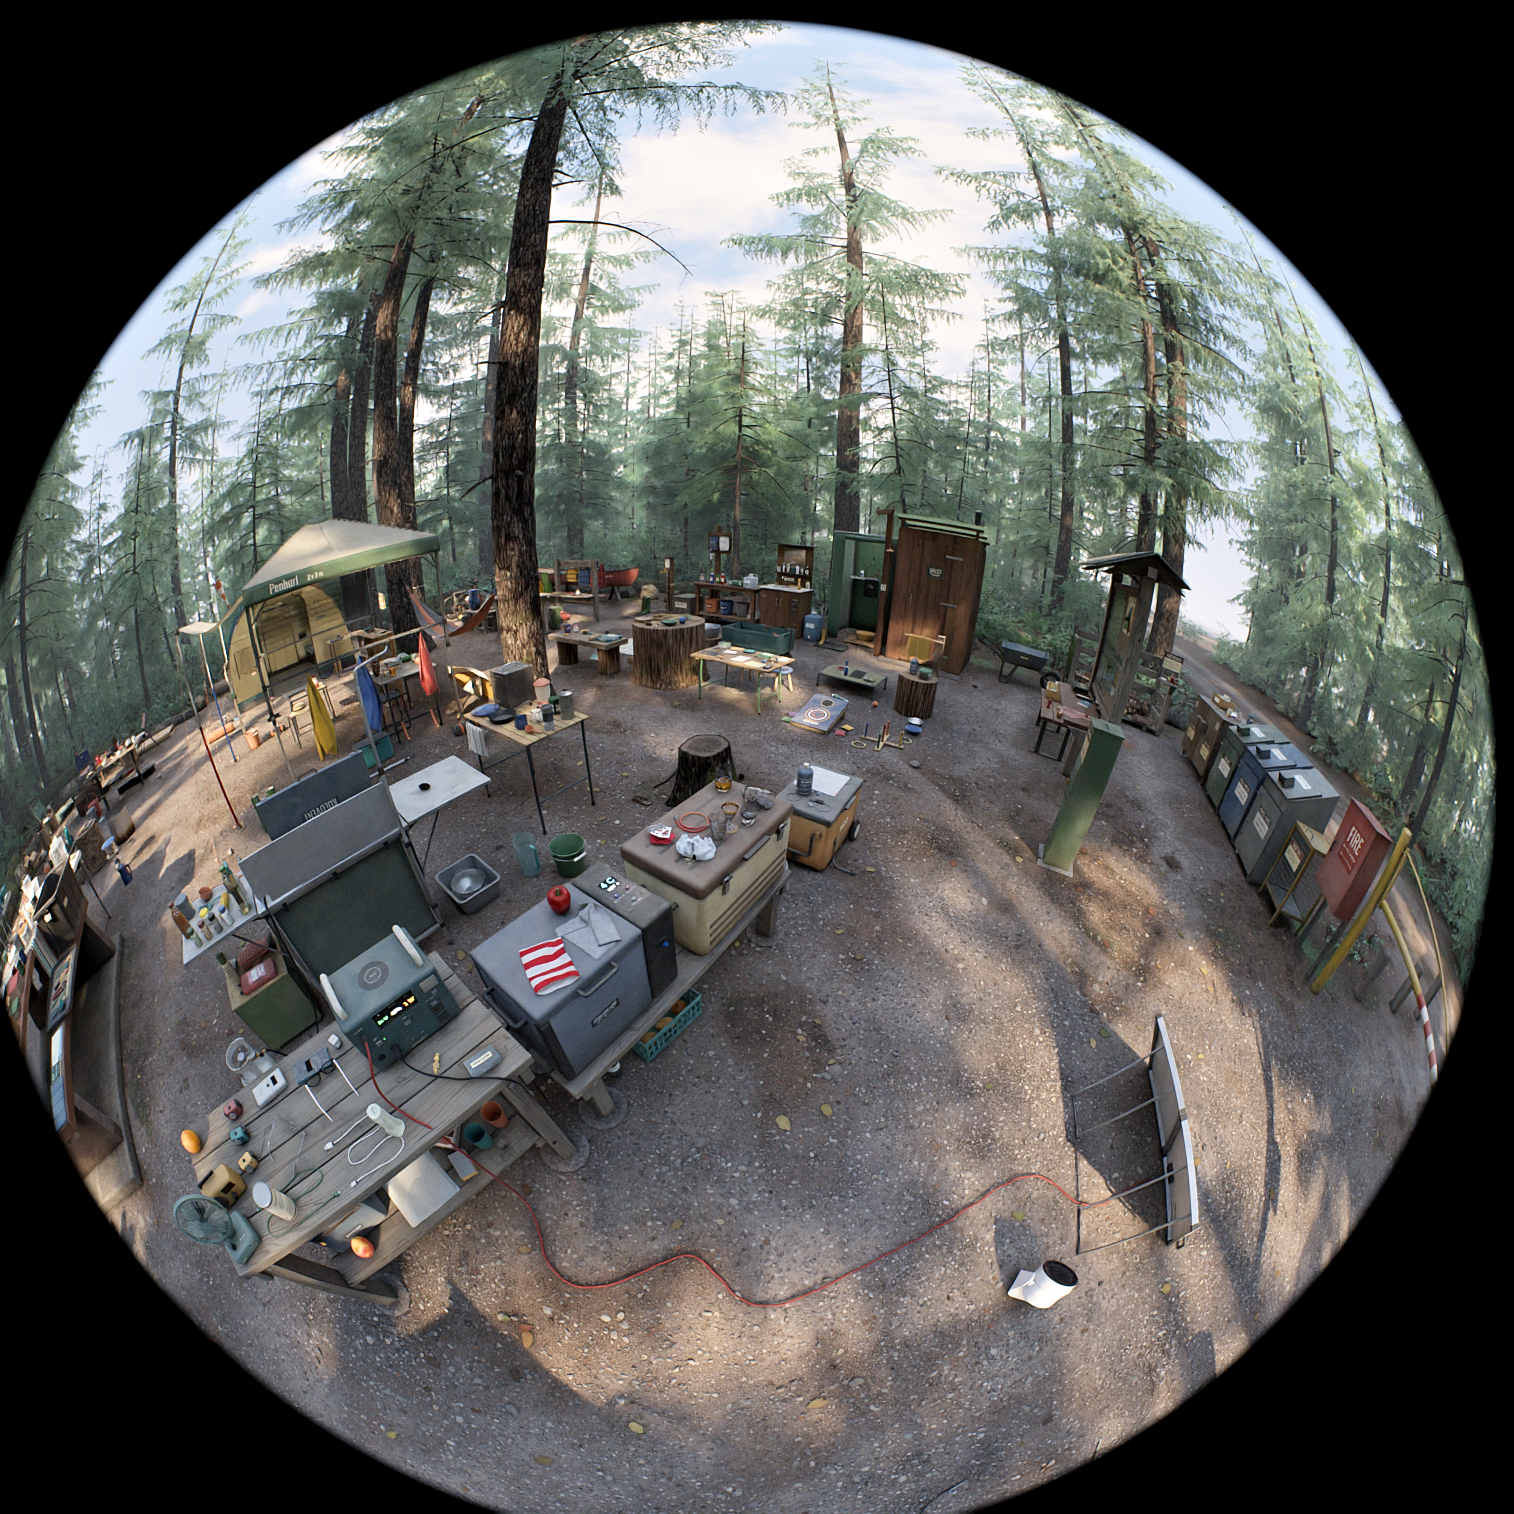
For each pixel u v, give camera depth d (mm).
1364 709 5922
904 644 7141
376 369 3805
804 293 8522
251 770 3846
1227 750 3480
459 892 2579
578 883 1629
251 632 2415
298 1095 748
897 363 7763
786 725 4899
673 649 5540
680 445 12176
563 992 1230
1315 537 7485
